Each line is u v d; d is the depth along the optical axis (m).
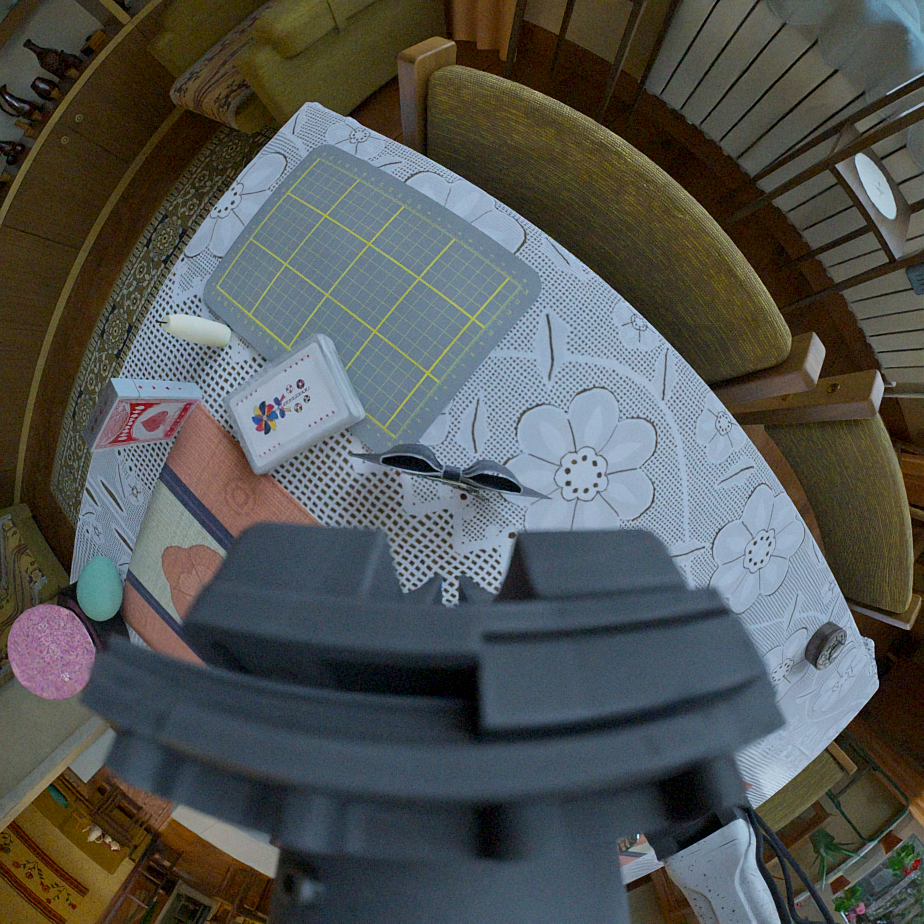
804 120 0.373
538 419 0.248
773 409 0.334
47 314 0.888
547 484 0.253
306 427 0.230
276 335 0.240
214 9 0.373
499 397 0.247
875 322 0.646
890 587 0.272
